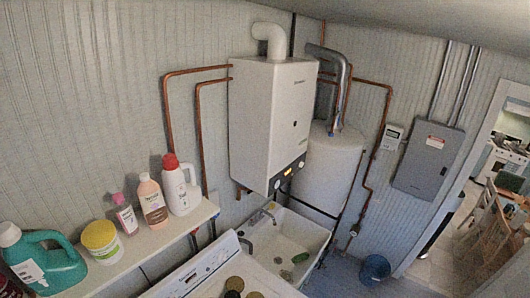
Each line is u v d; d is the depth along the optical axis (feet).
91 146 1.886
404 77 4.395
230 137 3.554
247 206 4.890
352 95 5.386
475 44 3.033
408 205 5.211
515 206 5.553
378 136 5.112
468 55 3.339
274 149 3.176
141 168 2.465
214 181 3.685
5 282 1.142
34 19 1.146
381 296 5.482
